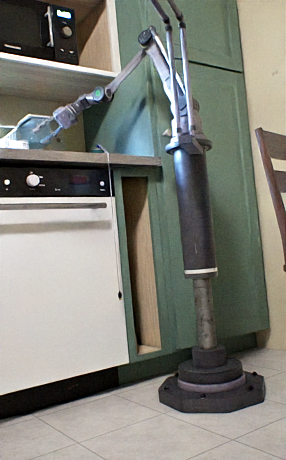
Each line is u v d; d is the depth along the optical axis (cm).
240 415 142.3
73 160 167.7
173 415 147.3
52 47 194.5
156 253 191.7
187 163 162.4
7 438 140.3
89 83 215.2
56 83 211.6
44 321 160.2
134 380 190.9
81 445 130.2
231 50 227.6
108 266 176.8
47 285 162.1
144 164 185.8
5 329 152.3
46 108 233.4
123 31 210.3
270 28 219.6
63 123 193.3
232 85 225.8
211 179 211.2
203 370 156.2
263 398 152.3
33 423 151.3
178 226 197.3
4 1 184.3
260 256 224.9
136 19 201.7
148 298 199.7
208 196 164.1
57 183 167.4
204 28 217.8
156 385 181.9
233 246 215.2
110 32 211.6
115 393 176.1
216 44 221.5
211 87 217.1
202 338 162.2
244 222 221.2
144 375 193.9
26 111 227.1
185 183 162.6
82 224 172.1
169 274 194.6
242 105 227.8
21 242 158.2
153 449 123.4
